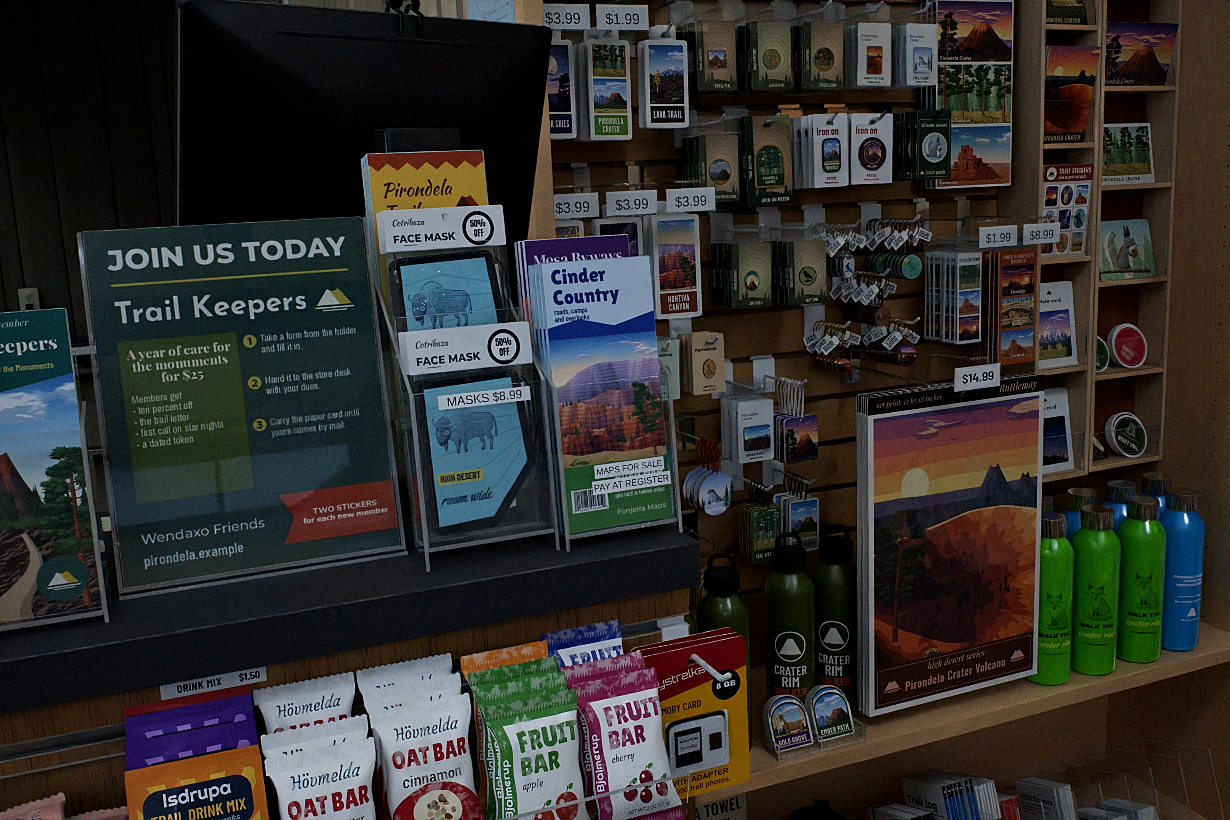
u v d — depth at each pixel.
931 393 1.540
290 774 0.752
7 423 0.780
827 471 1.823
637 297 0.929
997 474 1.605
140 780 0.728
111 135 4.653
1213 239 1.821
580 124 1.472
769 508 1.665
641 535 0.940
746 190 1.600
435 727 0.806
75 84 4.574
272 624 0.797
